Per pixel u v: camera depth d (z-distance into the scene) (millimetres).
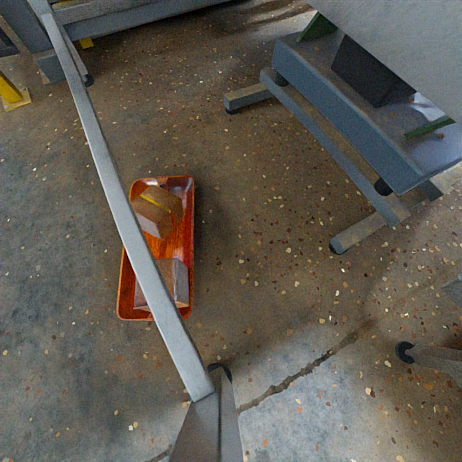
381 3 334
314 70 619
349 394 558
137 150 841
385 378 570
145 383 571
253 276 674
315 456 512
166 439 525
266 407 551
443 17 289
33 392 559
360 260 689
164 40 1124
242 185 782
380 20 343
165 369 584
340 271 677
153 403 554
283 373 580
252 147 842
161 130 876
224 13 1225
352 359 589
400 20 324
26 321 622
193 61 1049
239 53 1074
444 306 636
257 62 1045
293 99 769
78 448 518
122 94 964
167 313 390
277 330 620
